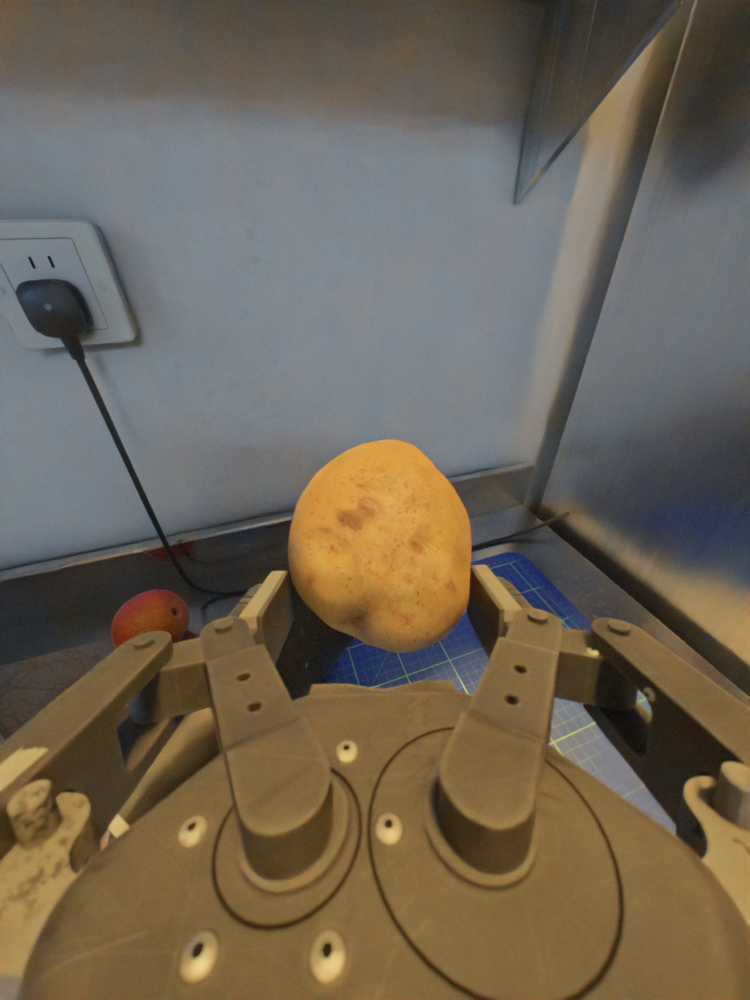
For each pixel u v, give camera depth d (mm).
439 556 108
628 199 405
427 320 407
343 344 392
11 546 393
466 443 527
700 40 289
